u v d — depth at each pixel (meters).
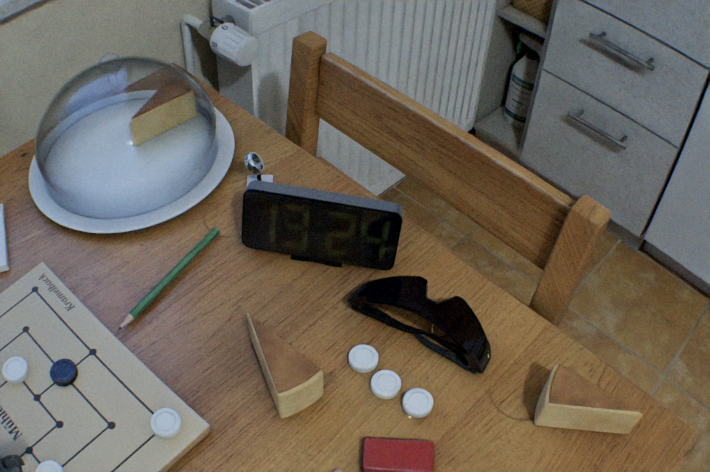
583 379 0.584
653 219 1.601
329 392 0.616
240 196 0.779
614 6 1.363
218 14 1.013
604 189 1.671
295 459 0.569
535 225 0.684
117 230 0.718
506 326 0.676
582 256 0.638
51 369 0.587
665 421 0.605
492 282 0.714
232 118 0.876
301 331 0.660
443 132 0.717
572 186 1.746
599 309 1.635
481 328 0.650
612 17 1.384
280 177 0.804
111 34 0.938
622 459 0.578
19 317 0.632
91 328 0.631
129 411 0.575
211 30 0.955
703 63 1.274
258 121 0.874
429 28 1.338
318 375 0.580
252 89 1.060
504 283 1.677
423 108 0.737
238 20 0.984
